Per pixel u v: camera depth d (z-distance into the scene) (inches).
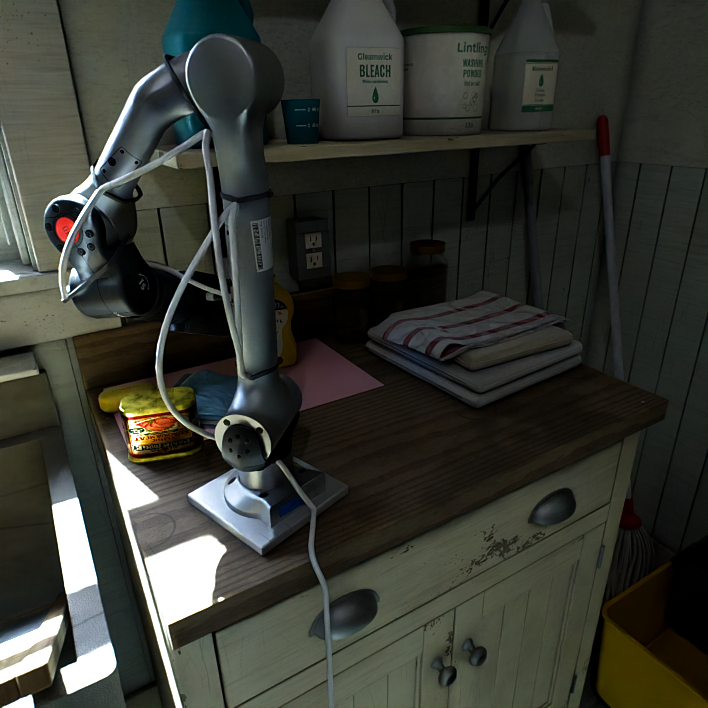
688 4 50.38
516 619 38.13
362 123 34.83
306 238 41.35
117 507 36.00
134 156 21.05
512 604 37.12
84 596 24.34
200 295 28.75
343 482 28.17
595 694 54.58
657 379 61.37
